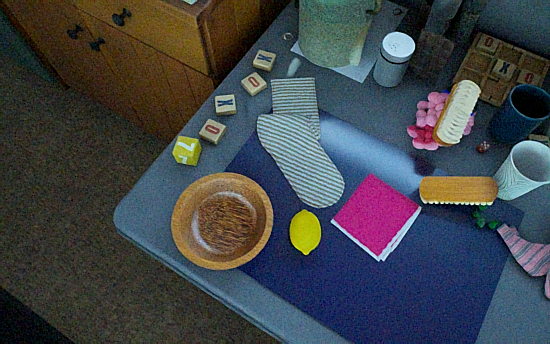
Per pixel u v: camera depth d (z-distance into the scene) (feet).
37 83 5.955
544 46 2.974
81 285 4.715
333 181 2.586
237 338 4.478
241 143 2.729
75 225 5.026
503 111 2.554
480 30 3.149
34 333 4.473
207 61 3.077
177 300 4.648
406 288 2.314
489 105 2.871
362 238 2.430
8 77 5.999
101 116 5.714
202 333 4.498
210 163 2.663
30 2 3.982
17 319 4.535
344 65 3.000
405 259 2.385
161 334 4.492
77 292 4.681
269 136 2.714
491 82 2.917
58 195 5.197
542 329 2.234
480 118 2.824
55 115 5.718
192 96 3.659
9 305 4.599
